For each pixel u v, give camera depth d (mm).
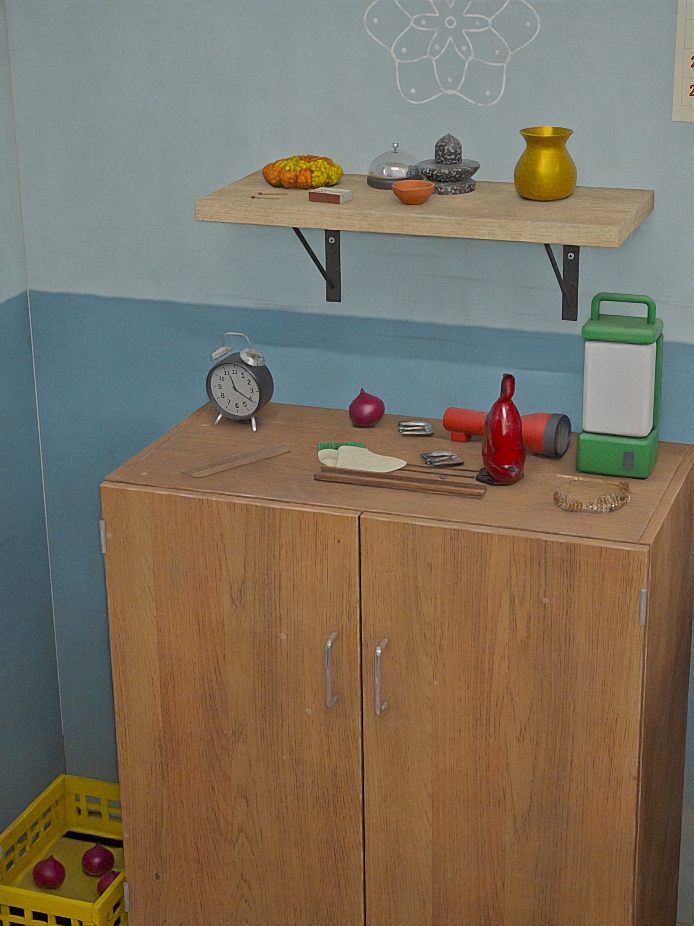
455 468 2608
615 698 2414
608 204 2512
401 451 2688
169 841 2759
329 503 2493
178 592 2601
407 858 2617
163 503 2559
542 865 2541
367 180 2656
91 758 3309
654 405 2565
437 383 2821
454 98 2660
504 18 2595
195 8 2753
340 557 2488
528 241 2432
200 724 2666
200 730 2669
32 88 2895
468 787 2541
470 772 2531
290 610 2545
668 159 2581
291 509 2490
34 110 2907
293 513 2491
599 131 2602
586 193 2585
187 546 2569
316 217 2527
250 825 2695
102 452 3079
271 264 2852
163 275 2925
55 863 3092
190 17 2761
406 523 2435
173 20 2772
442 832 2581
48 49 2862
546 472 2594
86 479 3109
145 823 2764
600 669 2407
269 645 2577
